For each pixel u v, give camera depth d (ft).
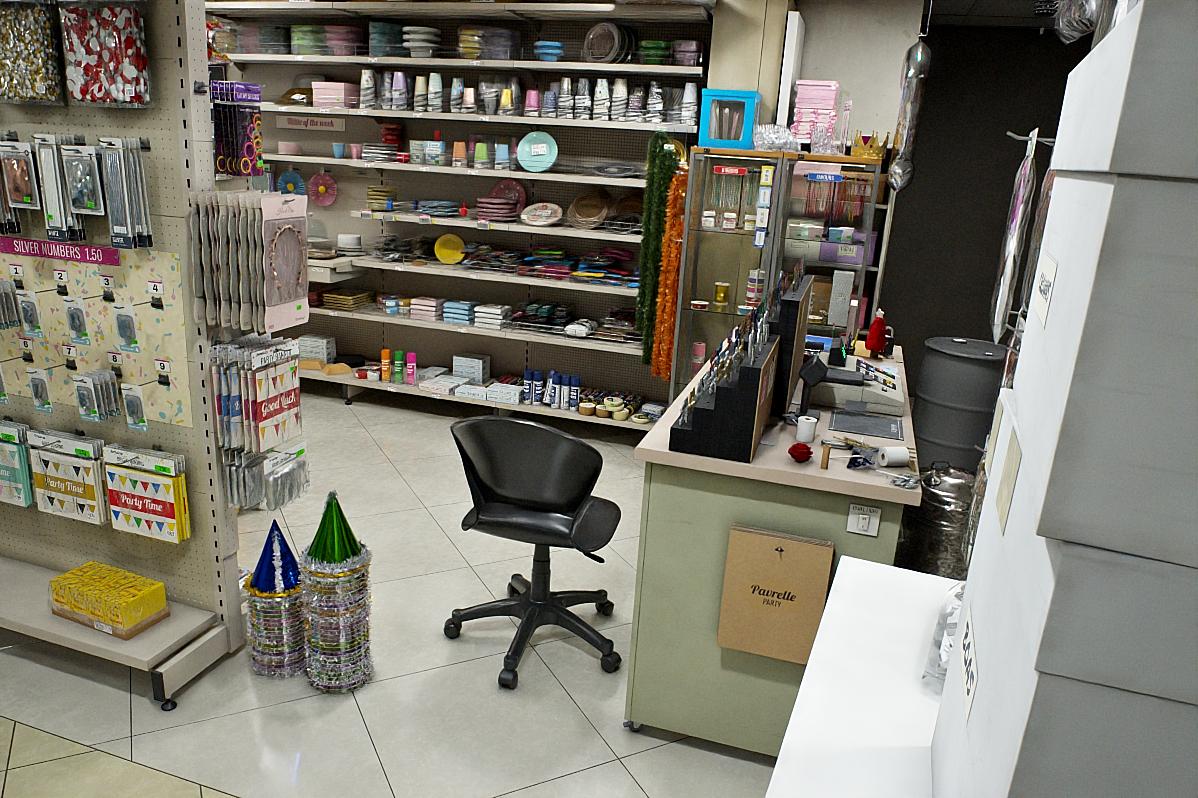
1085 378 1.050
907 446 7.421
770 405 7.866
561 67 14.401
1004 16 16.495
